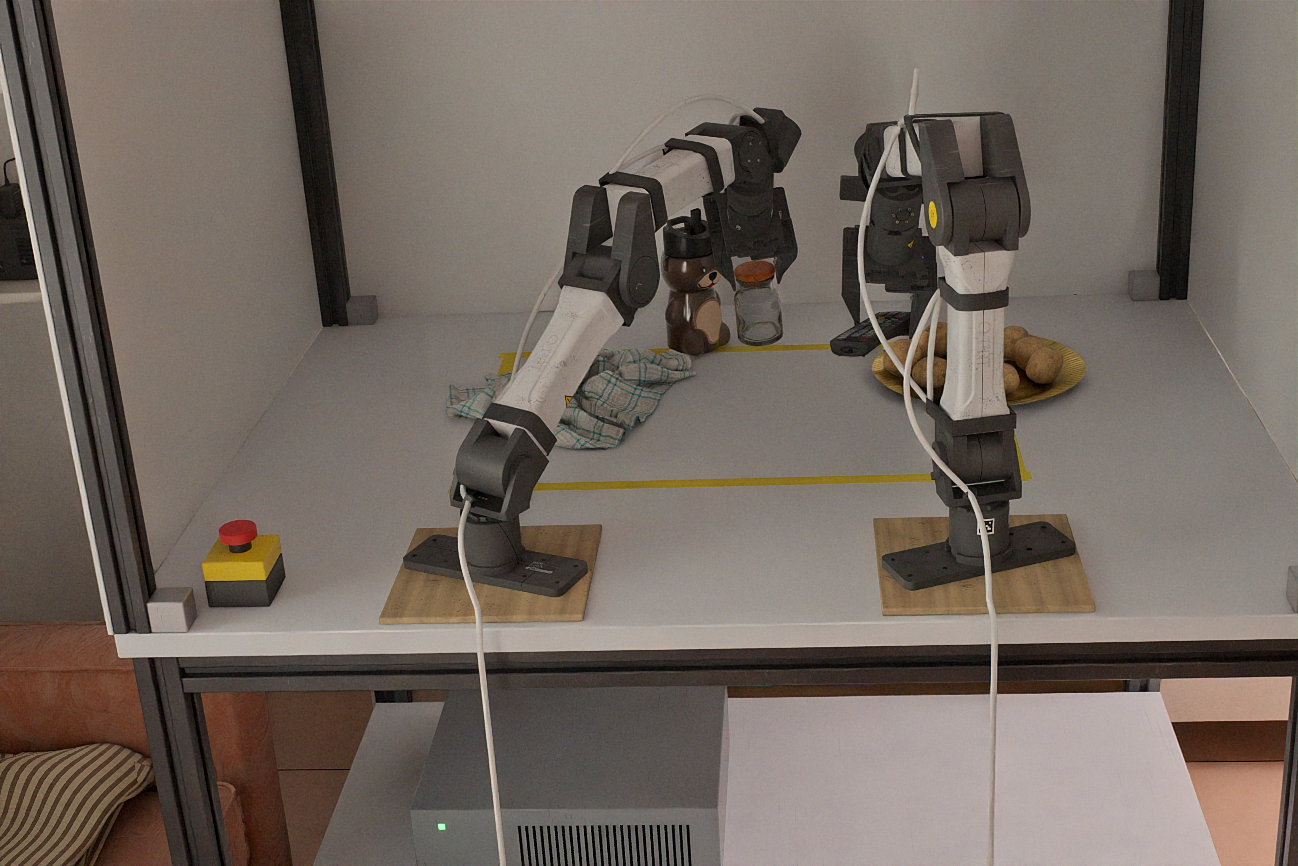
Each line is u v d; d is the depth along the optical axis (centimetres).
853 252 219.8
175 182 216.0
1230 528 200.8
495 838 252.2
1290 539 197.6
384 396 252.1
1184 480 212.7
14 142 172.6
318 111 267.0
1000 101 263.6
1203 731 324.1
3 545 360.2
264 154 252.2
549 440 198.1
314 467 230.9
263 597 196.6
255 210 247.4
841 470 220.9
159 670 197.0
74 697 249.6
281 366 257.9
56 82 172.6
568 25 263.6
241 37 243.0
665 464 225.5
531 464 195.4
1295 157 207.8
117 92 198.2
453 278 279.9
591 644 189.6
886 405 238.7
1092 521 204.4
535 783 255.7
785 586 194.5
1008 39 260.0
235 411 236.6
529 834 251.5
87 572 361.2
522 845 252.3
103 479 187.0
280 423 245.2
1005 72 261.9
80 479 186.2
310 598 198.3
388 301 282.1
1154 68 260.2
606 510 214.4
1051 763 275.9
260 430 243.3
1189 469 215.4
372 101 270.0
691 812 248.3
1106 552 197.4
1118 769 273.4
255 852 259.1
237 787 254.8
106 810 237.3
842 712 292.5
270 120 255.5
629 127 268.8
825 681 190.5
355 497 221.8
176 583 203.4
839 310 273.6
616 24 263.1
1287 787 195.4
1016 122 264.6
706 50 263.6
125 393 198.4
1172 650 186.3
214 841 205.3
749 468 223.0
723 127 219.1
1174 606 185.7
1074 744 280.2
